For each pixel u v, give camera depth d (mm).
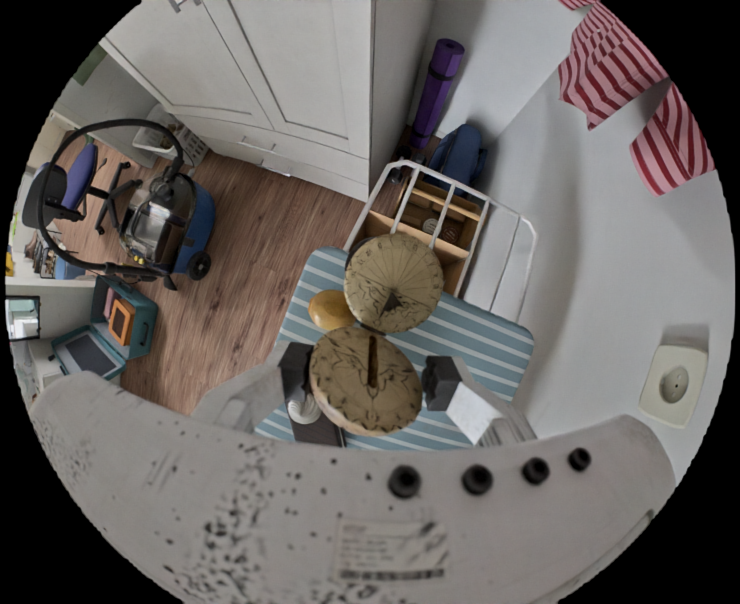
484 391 69
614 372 189
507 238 599
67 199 620
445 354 270
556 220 404
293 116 580
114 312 916
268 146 812
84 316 883
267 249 1120
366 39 274
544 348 332
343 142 633
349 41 285
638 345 167
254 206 1122
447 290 840
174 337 1097
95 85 350
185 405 1089
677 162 72
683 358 91
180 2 127
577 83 136
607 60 81
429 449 267
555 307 341
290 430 264
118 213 1096
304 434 224
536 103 602
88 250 1081
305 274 268
